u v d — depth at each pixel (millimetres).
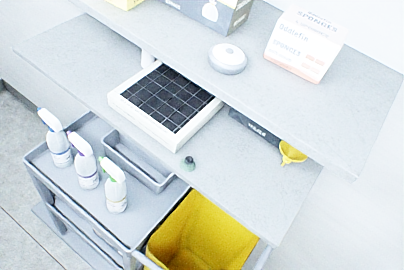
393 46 665
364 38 690
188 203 1277
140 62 1071
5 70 2219
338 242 1155
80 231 1392
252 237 1278
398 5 617
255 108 548
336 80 632
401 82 665
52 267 1762
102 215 1113
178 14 679
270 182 870
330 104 586
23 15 1572
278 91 584
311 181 894
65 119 2085
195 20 676
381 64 692
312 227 1195
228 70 577
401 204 891
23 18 1591
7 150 2138
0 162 2079
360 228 1045
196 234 1648
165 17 664
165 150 875
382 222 972
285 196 851
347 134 547
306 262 1364
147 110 893
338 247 1173
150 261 993
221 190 830
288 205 836
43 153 1217
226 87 567
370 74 663
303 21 572
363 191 945
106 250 1362
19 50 1012
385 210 937
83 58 1037
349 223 1062
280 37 586
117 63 1049
